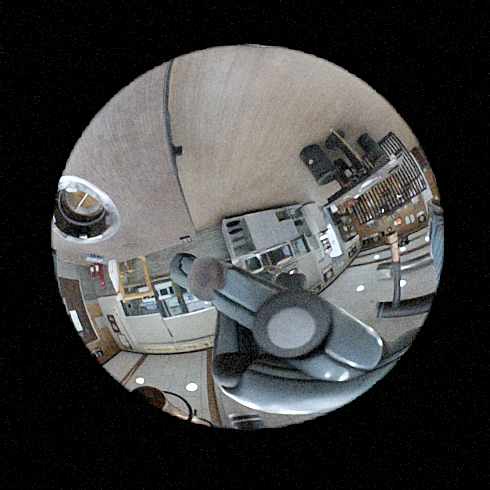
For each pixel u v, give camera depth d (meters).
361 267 2.790
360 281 2.142
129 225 0.294
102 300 1.172
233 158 1.024
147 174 0.180
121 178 0.138
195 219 1.985
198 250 2.477
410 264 0.727
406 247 1.332
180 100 0.286
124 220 0.256
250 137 0.817
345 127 0.657
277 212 2.742
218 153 0.899
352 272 2.922
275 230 2.429
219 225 2.703
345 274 3.125
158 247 0.611
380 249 2.797
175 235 0.560
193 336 1.827
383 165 0.389
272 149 1.029
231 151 0.927
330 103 0.384
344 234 4.027
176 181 0.250
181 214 0.407
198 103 0.367
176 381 0.605
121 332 1.115
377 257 2.502
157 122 0.089
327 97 0.322
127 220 0.266
